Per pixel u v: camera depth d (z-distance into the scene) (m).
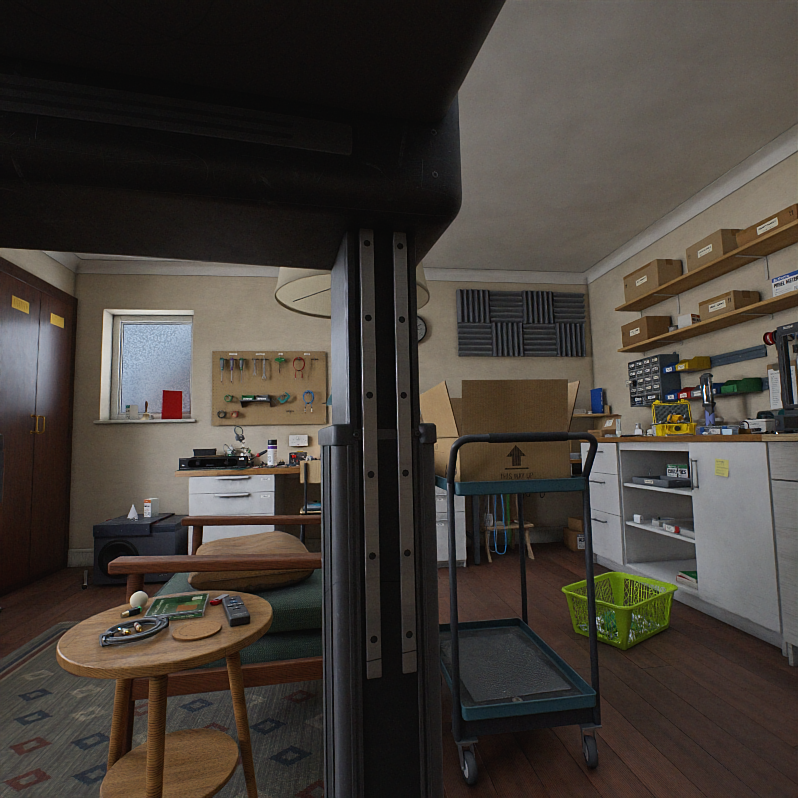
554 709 1.225
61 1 0.238
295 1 0.243
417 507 0.352
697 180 2.671
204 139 0.297
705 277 2.771
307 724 1.456
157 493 3.602
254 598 1.132
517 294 4.110
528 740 1.359
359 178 0.323
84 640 0.897
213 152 0.298
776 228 2.193
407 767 0.334
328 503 0.379
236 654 1.069
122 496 3.566
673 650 1.903
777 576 1.834
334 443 0.341
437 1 0.245
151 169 0.290
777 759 1.236
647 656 1.859
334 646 0.345
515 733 1.394
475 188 2.722
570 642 2.011
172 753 1.009
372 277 0.358
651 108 2.071
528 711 1.215
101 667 0.788
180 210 0.324
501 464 1.311
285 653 1.308
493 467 1.307
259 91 0.306
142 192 0.300
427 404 1.616
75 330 3.614
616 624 1.928
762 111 2.093
